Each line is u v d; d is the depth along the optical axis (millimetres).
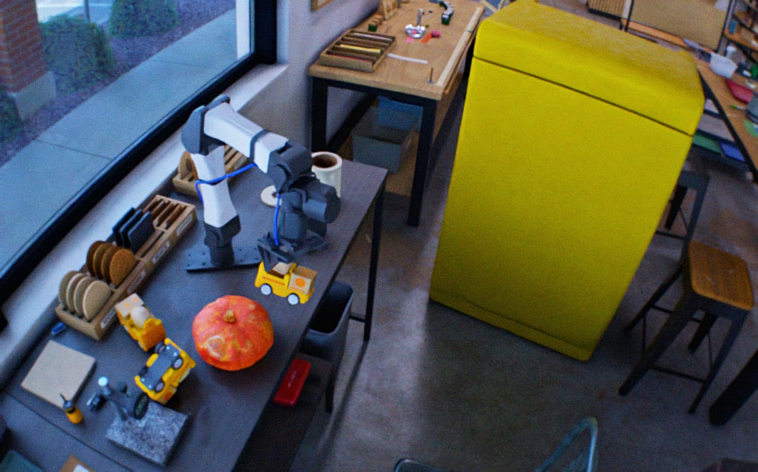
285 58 2263
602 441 1926
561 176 1845
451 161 3434
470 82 1831
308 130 2764
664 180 1644
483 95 1830
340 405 2020
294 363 1744
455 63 2677
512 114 1814
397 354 2238
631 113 1590
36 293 1145
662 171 1632
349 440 1900
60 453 878
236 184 1634
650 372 2207
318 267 1386
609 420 2006
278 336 1202
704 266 1828
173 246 1396
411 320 2391
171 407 1019
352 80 2453
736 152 3892
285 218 1082
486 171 1989
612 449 1894
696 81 1573
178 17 5461
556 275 2077
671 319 1863
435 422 1989
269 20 2119
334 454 1848
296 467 1789
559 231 1967
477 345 2303
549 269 2079
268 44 2192
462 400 2076
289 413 1634
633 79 1536
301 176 1070
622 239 1845
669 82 1505
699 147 3844
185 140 1113
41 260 1230
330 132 3135
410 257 2711
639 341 2356
